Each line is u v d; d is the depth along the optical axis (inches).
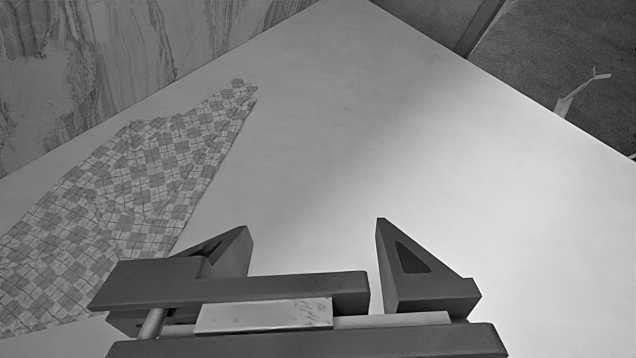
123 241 20.56
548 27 95.63
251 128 26.45
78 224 20.92
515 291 21.24
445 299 3.80
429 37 38.13
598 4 104.88
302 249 21.55
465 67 32.65
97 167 23.06
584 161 27.50
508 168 26.45
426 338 2.52
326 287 3.00
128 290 3.12
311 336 2.60
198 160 24.12
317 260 21.24
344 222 22.80
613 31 97.34
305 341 2.57
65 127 23.50
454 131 28.07
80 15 19.32
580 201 25.34
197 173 23.48
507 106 30.22
